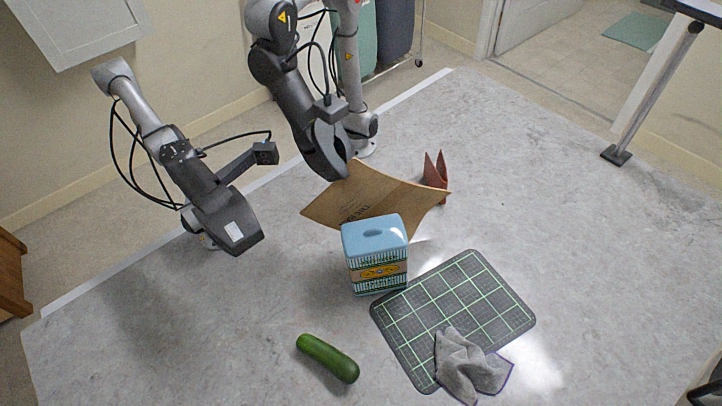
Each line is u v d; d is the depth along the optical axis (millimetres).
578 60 2637
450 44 2826
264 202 1087
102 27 1565
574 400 743
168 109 2225
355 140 1128
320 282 929
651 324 817
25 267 1938
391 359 812
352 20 846
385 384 784
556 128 1182
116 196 2182
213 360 836
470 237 974
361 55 2333
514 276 904
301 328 865
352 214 869
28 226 2095
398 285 886
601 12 2980
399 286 890
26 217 2078
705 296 844
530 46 2771
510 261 927
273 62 681
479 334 827
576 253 928
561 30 2867
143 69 2013
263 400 781
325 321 871
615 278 883
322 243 994
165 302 925
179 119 2304
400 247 762
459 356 767
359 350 828
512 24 2587
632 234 948
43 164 1981
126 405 793
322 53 605
